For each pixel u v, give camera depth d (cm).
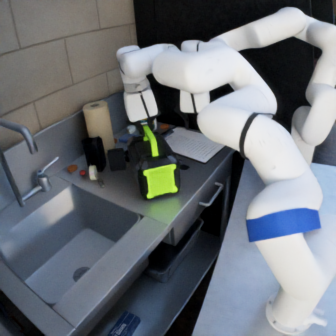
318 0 342.1
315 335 52.4
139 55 69.1
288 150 41.7
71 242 107.9
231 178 146.3
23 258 88.7
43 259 97.3
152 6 118.5
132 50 74.0
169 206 89.0
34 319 55.6
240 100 48.2
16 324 107.3
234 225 86.3
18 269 87.4
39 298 60.7
